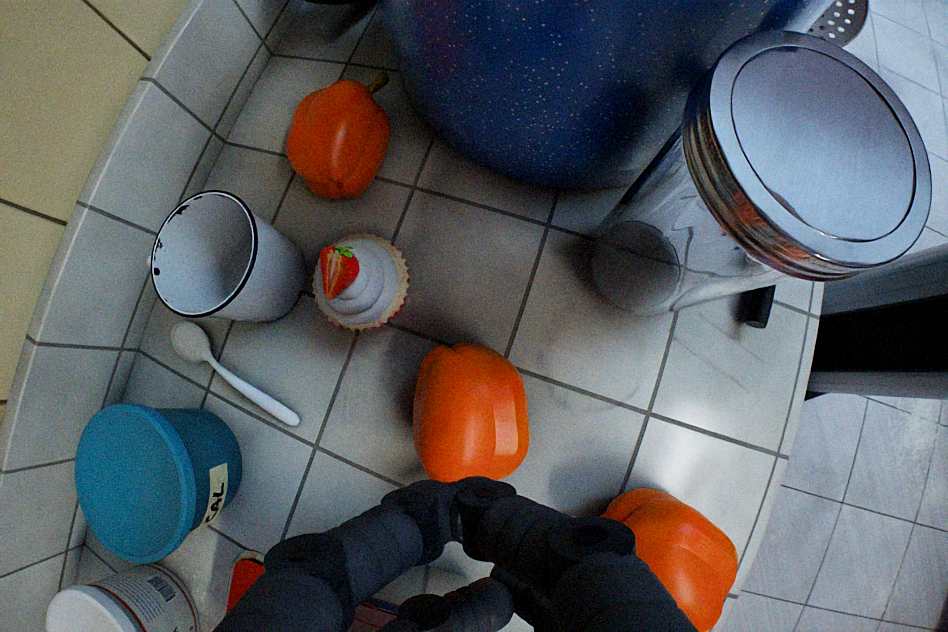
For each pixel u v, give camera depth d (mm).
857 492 802
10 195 203
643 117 179
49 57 195
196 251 277
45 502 251
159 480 213
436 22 170
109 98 247
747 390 229
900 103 84
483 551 83
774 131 92
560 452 246
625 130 192
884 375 531
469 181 295
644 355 248
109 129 257
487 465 193
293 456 278
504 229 283
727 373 234
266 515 273
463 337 273
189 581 272
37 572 247
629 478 234
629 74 150
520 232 280
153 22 254
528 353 263
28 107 195
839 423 857
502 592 100
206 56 288
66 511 273
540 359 261
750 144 93
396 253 252
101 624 201
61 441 260
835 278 93
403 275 248
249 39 323
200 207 252
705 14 112
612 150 214
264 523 272
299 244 311
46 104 205
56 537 265
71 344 254
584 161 231
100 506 217
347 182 261
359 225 304
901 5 1017
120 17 228
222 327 310
